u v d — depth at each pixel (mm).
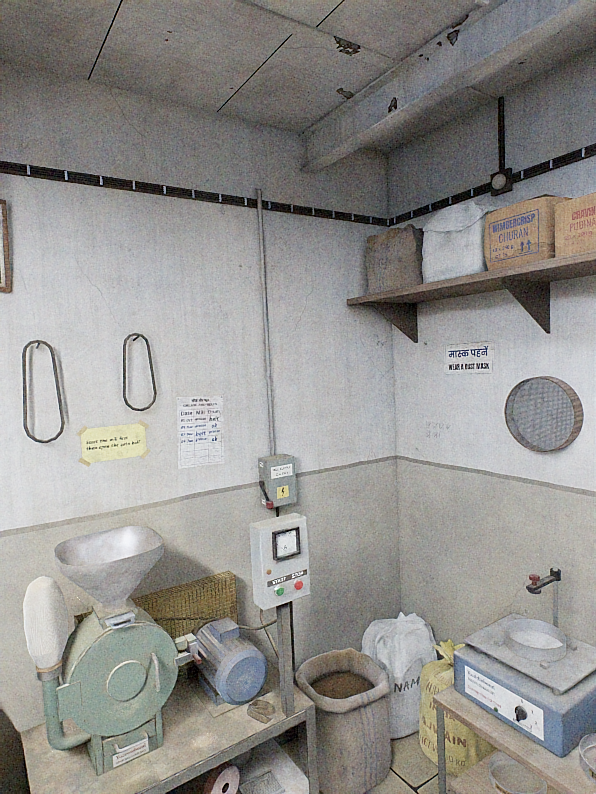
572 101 1865
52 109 1798
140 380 2005
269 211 2294
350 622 2653
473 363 2318
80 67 1773
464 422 2389
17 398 1773
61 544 1660
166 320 2054
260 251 2256
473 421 2346
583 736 1636
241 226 2220
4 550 1769
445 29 1654
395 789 2168
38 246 1791
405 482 2749
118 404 1963
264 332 2285
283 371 2368
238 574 2279
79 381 1882
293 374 2399
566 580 2035
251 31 1621
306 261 2414
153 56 1727
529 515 2148
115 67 1780
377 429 2705
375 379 2683
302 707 1826
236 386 2237
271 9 1523
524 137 2029
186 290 2095
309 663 2372
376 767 2165
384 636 2465
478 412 2319
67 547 1683
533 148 2002
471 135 2231
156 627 1627
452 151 2321
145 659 1610
